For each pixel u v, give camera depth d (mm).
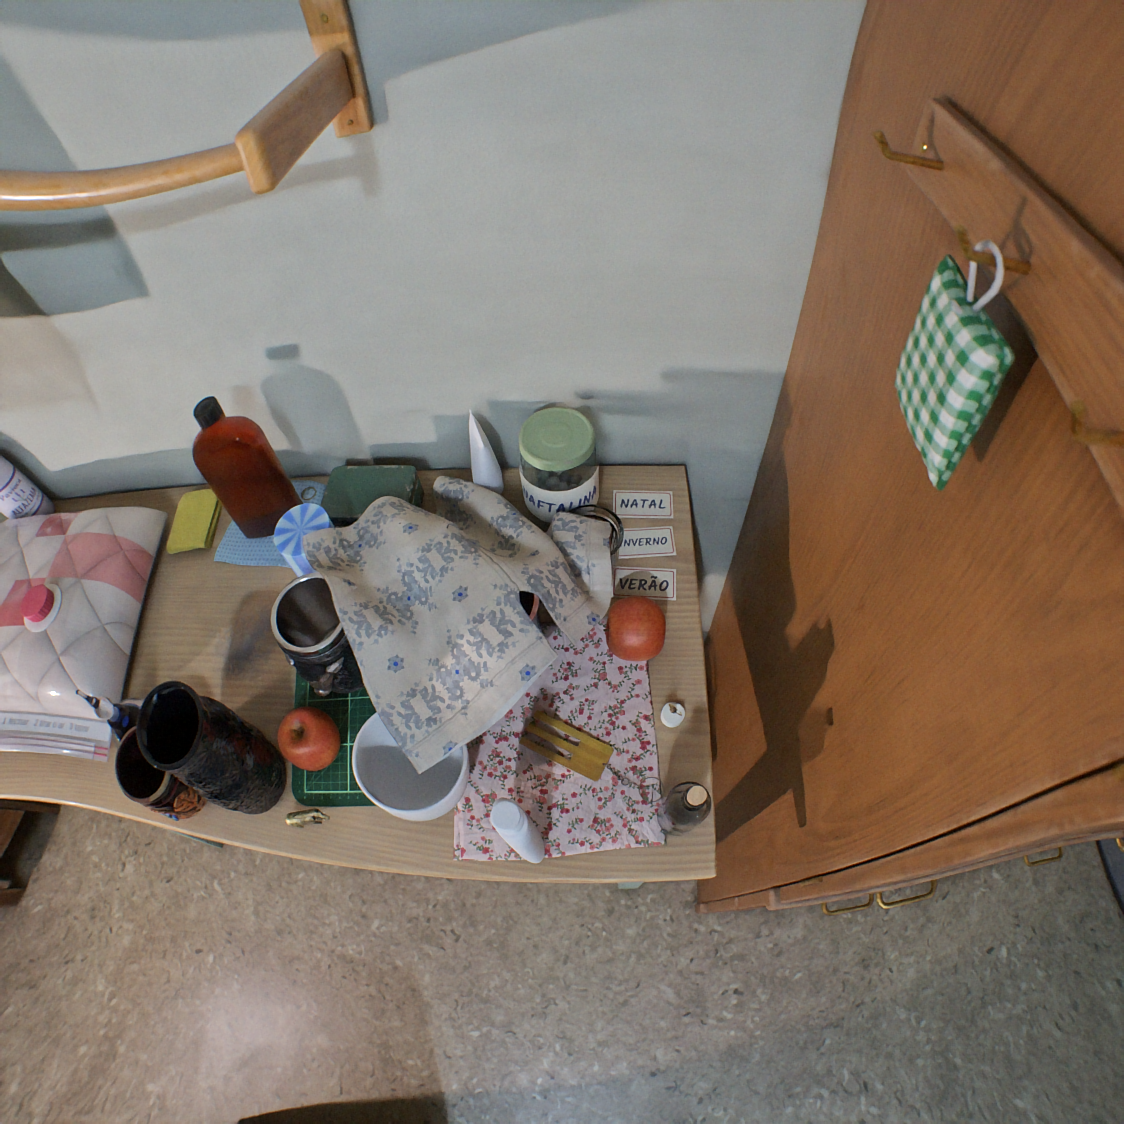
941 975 1069
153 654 672
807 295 559
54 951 1117
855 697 479
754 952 1157
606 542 672
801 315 584
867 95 344
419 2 334
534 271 562
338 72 344
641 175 473
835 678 528
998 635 277
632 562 722
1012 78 214
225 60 355
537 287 578
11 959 1114
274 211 477
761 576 797
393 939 1188
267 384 667
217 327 586
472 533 727
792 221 502
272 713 637
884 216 365
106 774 588
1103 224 177
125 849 1245
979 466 294
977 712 293
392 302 585
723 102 407
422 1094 992
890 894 1191
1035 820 225
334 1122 958
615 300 591
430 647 592
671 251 541
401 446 770
